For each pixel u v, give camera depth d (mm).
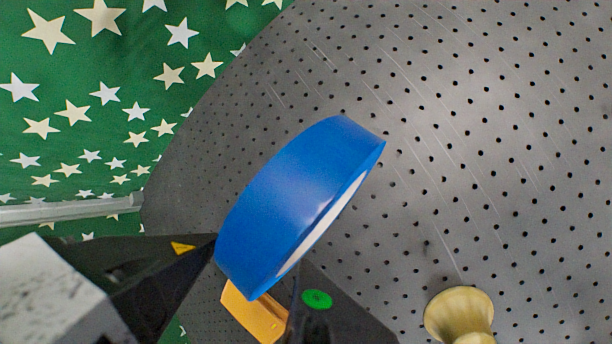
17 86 113
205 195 325
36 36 98
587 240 86
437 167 168
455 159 159
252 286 59
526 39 114
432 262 165
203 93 334
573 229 95
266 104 265
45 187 240
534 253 114
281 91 254
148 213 461
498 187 137
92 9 119
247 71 285
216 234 90
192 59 257
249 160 277
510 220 129
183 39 219
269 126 262
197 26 214
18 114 132
